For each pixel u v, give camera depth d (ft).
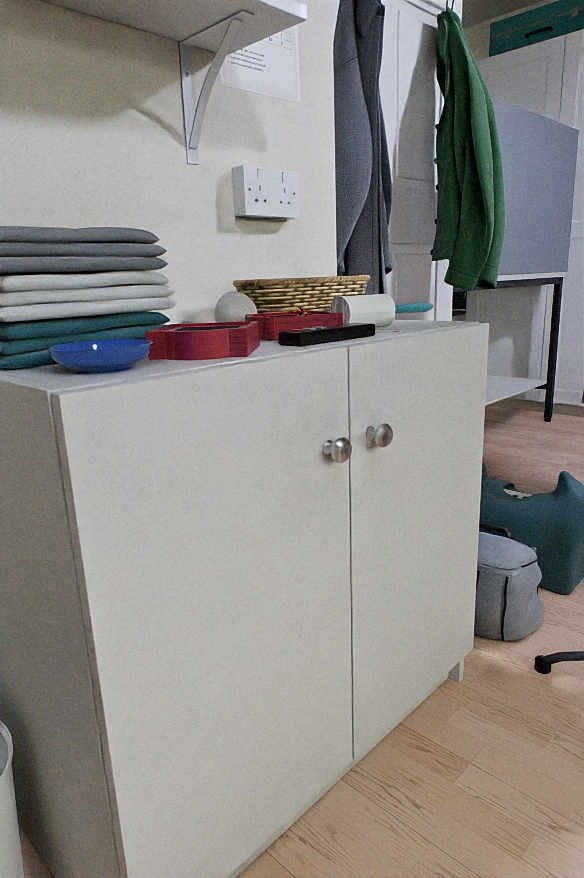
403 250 6.097
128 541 1.935
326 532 2.680
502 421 11.232
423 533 3.314
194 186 3.499
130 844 2.143
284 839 3.024
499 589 4.456
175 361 2.264
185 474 2.058
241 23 3.024
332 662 2.876
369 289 4.955
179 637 2.155
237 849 2.582
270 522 2.405
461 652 3.926
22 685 2.553
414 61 5.710
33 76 2.781
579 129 10.217
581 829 3.016
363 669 3.088
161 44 3.211
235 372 2.147
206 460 2.115
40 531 2.010
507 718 3.783
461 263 5.794
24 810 3.005
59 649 2.129
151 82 3.205
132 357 2.025
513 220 8.686
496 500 5.517
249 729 2.514
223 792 2.459
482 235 5.754
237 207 3.702
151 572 2.020
